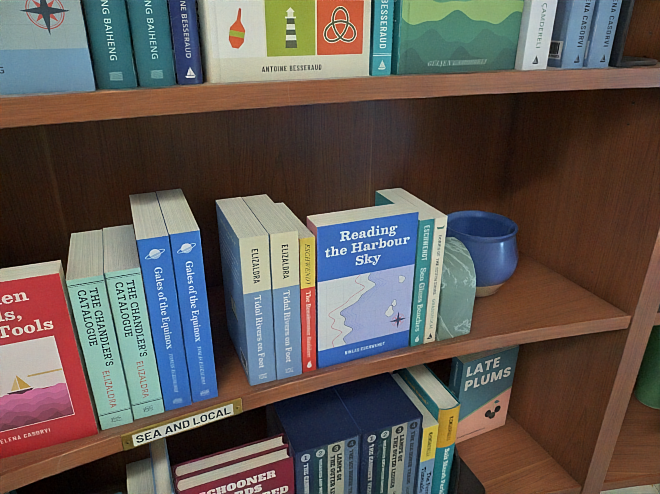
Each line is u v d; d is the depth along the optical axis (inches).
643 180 30.65
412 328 29.28
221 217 26.77
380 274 27.00
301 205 36.15
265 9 19.90
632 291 32.52
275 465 29.64
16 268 20.48
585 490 39.31
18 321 20.30
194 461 29.73
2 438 21.97
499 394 42.98
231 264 26.14
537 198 38.86
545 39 24.58
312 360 27.56
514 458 41.70
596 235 34.40
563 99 35.17
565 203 36.43
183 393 24.98
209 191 33.27
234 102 20.14
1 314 19.95
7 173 28.56
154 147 30.94
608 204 33.16
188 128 31.25
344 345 27.99
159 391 24.38
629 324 33.10
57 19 17.12
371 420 32.28
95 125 29.27
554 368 40.00
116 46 18.15
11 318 20.15
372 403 33.66
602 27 25.10
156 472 29.05
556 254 37.97
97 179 30.44
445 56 23.40
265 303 25.03
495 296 35.01
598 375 36.09
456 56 23.61
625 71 25.69
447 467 35.59
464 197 41.34
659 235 30.39
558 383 39.85
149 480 30.22
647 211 30.72
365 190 37.63
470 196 41.54
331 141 35.11
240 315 26.01
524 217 40.47
